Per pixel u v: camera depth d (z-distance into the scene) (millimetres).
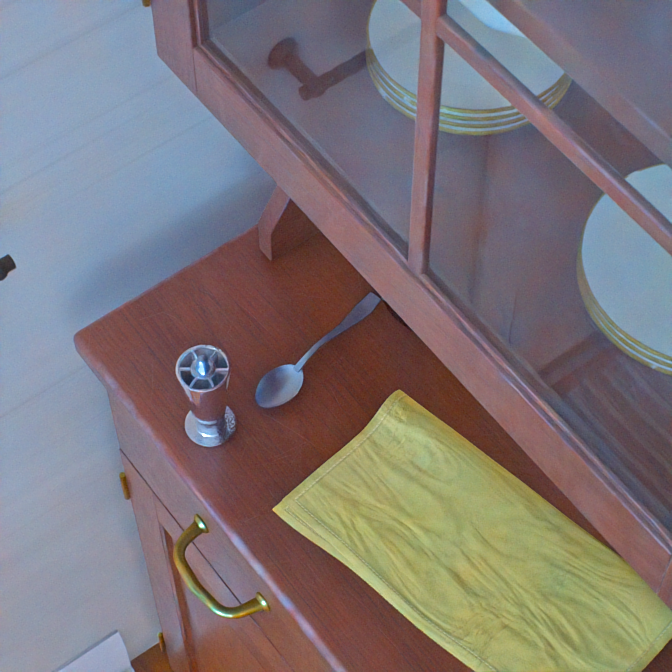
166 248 1594
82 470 1789
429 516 1382
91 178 1444
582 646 1318
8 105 1309
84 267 1530
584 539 1371
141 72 1386
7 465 1685
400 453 1411
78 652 2106
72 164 1413
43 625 1990
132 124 1427
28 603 1926
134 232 1542
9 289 1481
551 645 1319
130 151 1452
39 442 1694
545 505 1389
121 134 1427
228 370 1355
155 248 1582
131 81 1386
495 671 1306
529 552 1364
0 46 1256
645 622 1322
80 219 1475
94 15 1299
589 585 1347
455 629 1326
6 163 1357
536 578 1351
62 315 1562
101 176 1451
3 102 1303
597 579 1350
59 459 1743
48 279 1508
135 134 1440
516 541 1369
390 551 1364
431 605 1337
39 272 1491
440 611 1334
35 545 1839
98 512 1878
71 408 1687
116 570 2010
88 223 1487
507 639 1321
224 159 1551
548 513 1384
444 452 1402
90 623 2069
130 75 1379
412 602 1339
